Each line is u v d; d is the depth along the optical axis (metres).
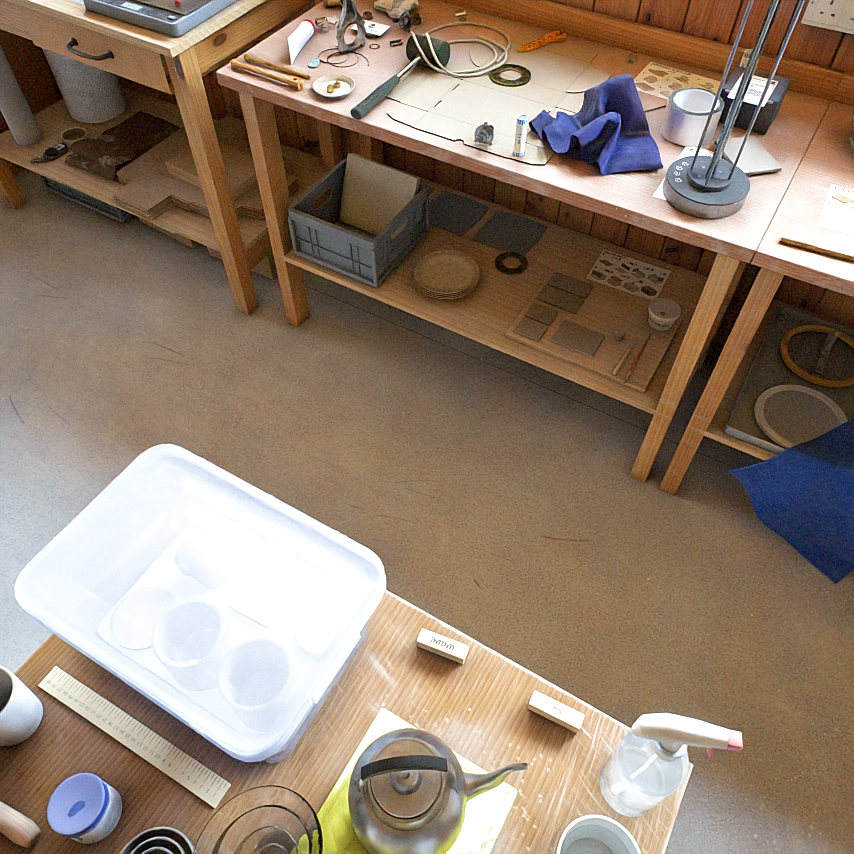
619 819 0.895
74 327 2.456
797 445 1.751
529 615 1.839
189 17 1.796
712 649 1.788
